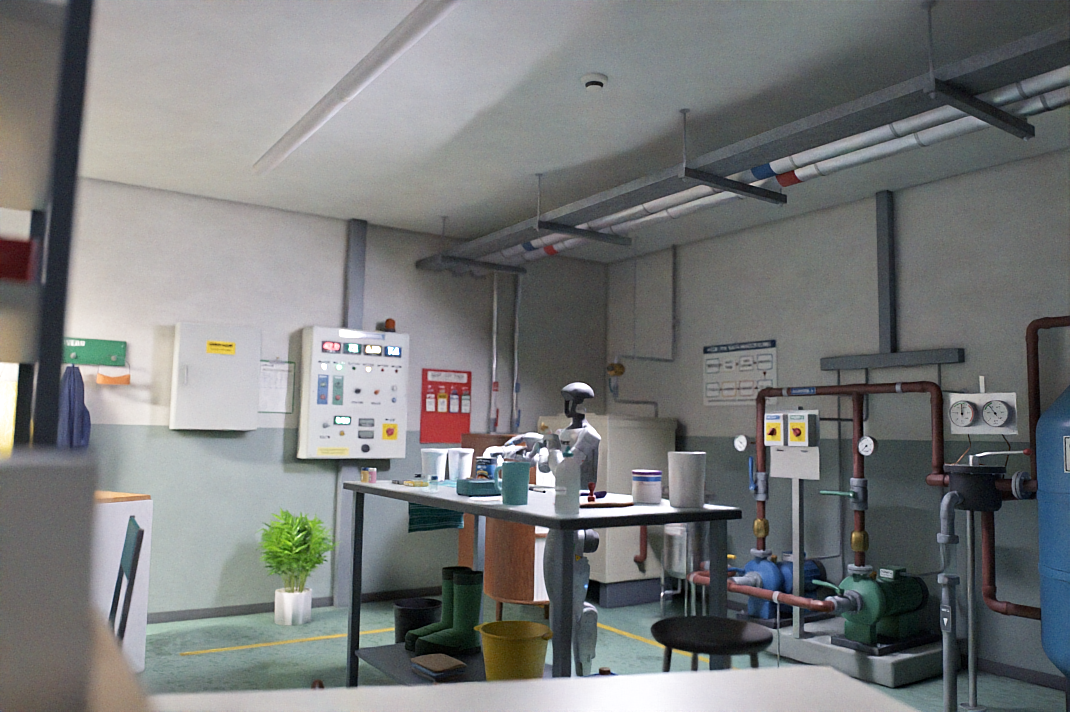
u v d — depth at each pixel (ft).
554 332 20.160
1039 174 12.427
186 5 8.504
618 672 12.362
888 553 14.113
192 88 10.634
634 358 18.047
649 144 12.443
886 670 11.773
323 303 16.904
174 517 15.016
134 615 11.695
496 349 18.936
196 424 14.926
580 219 13.775
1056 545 9.627
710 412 17.872
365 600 16.957
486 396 18.950
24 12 3.391
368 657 10.795
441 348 18.377
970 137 11.797
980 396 11.076
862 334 14.854
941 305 13.626
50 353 3.359
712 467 17.709
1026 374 12.400
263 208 16.331
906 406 14.032
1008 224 12.779
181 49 9.518
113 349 14.589
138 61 9.844
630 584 17.243
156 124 11.935
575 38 9.120
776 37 8.981
